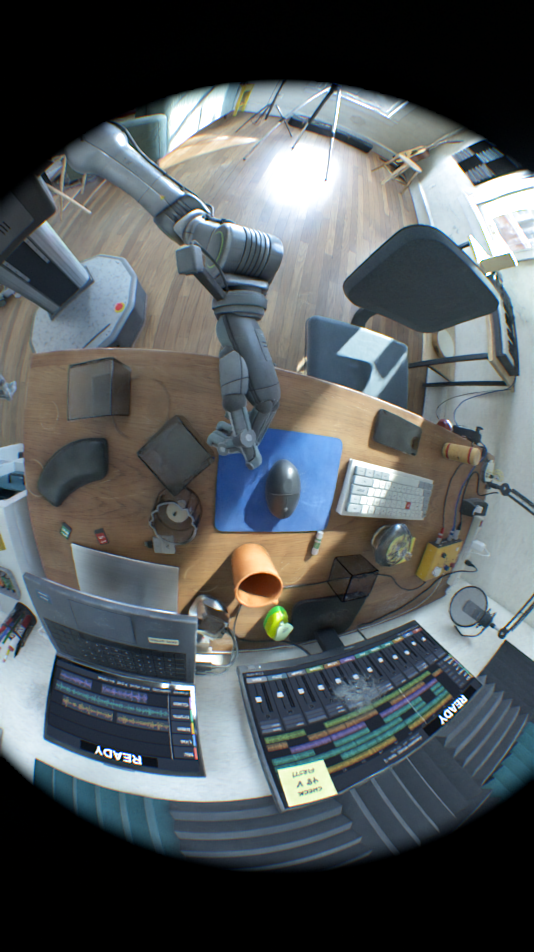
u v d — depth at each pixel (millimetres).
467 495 637
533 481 643
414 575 636
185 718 232
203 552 396
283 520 424
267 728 219
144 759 116
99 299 516
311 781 115
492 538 851
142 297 669
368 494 441
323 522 452
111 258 461
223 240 142
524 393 666
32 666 173
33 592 178
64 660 202
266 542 429
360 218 883
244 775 164
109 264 469
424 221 908
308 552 466
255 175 587
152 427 320
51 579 300
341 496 443
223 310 196
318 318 611
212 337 930
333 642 490
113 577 345
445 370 1059
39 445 250
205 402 336
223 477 371
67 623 207
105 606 226
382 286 397
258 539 423
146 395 304
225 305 195
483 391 884
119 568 346
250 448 240
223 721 295
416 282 344
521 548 662
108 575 341
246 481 384
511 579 674
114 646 241
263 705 267
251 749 234
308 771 135
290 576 469
